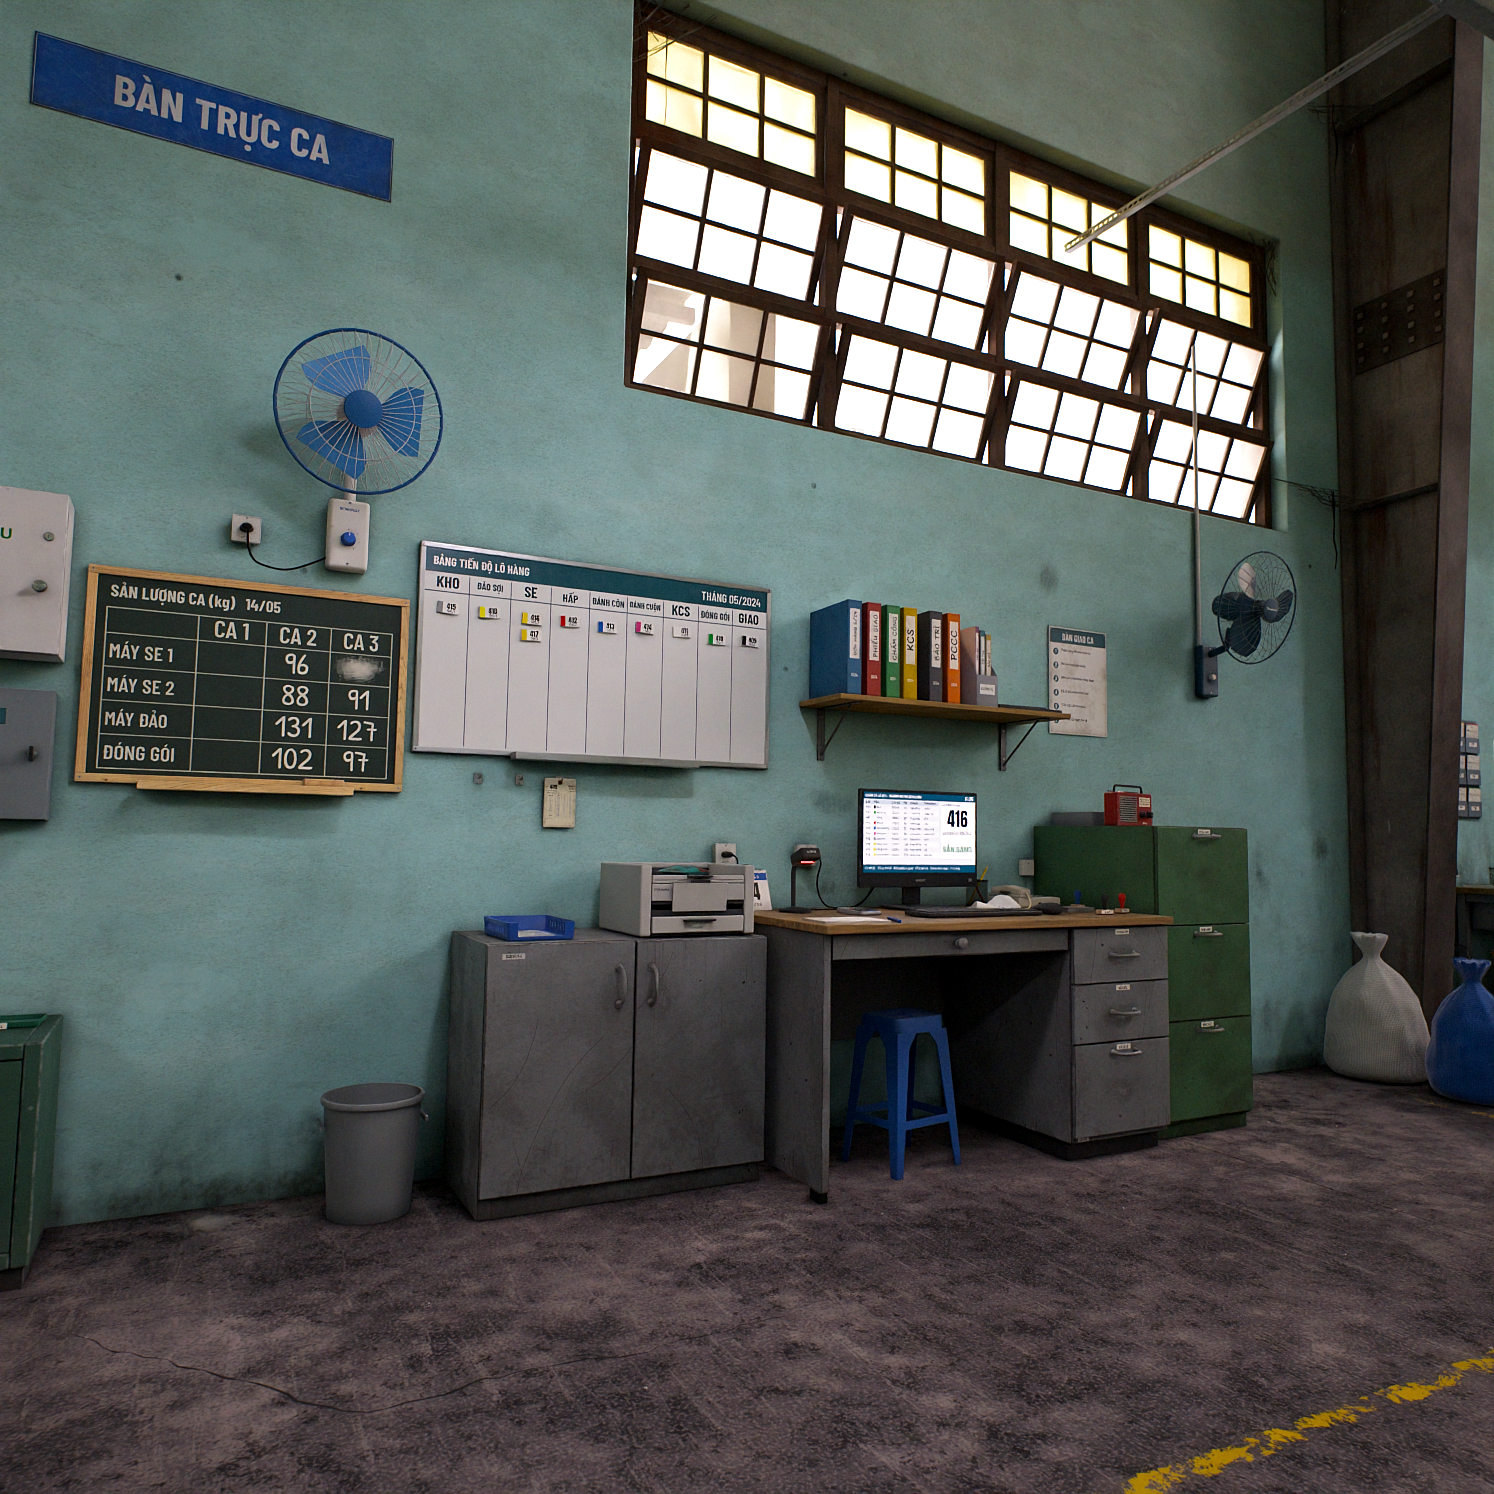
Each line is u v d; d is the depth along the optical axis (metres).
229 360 2.945
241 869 2.877
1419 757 4.878
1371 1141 3.599
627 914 3.055
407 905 3.068
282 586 2.951
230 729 2.874
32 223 2.751
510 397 3.306
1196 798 4.592
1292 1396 1.917
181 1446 1.706
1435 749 4.742
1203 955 3.688
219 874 2.852
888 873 3.636
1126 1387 1.940
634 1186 2.913
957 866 3.771
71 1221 2.652
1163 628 4.566
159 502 2.843
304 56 3.089
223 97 2.979
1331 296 5.260
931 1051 3.873
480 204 3.302
